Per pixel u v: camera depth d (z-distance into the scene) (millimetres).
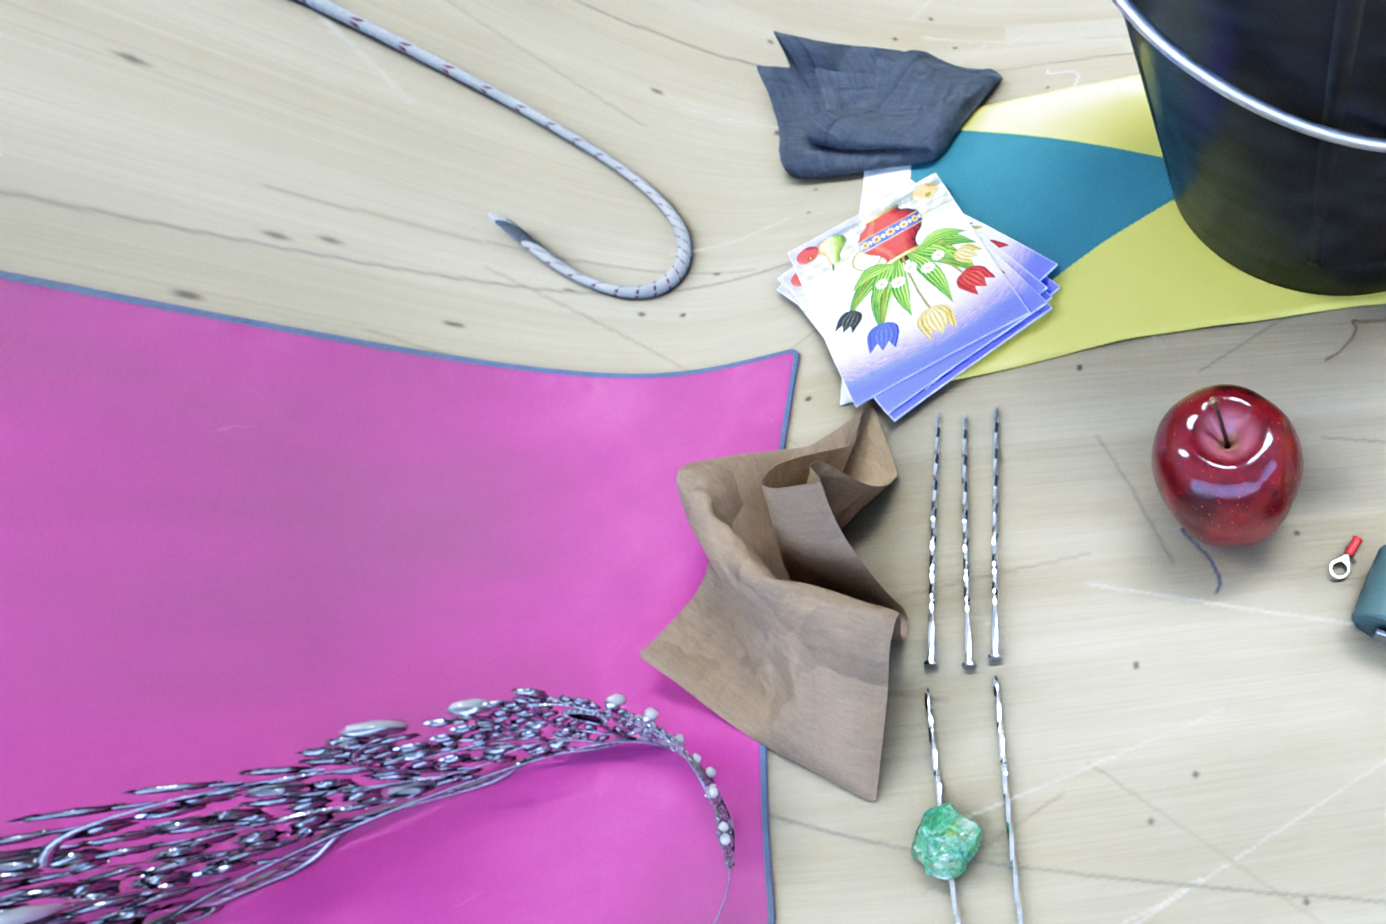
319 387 408
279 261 428
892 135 472
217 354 409
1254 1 272
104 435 394
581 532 394
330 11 468
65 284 413
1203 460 357
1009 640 402
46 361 402
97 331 407
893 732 383
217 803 352
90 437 393
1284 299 479
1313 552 432
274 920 340
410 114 463
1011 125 511
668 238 461
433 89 469
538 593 382
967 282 453
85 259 420
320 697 364
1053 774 384
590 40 495
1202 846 380
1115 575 418
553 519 395
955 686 393
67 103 440
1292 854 383
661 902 342
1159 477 372
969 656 392
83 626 370
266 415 401
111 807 318
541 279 442
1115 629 409
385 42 470
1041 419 442
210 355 408
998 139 507
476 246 444
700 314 447
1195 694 402
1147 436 444
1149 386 454
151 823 350
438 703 364
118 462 391
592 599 383
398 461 399
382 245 437
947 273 454
